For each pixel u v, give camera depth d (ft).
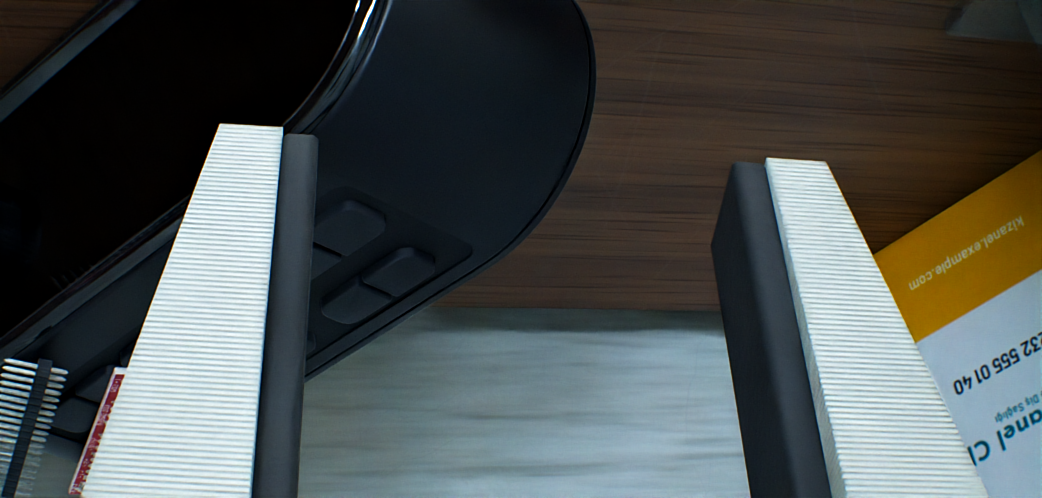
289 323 0.285
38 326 1.003
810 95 1.303
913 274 1.473
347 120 0.902
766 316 0.298
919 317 1.455
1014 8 1.255
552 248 1.417
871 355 0.288
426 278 1.024
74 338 1.011
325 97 0.893
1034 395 1.355
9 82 1.120
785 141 1.347
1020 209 1.415
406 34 0.904
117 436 0.257
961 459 0.272
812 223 0.313
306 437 1.418
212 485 0.252
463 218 0.982
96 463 0.253
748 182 0.322
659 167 1.348
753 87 1.283
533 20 0.983
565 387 1.520
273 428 0.269
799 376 0.288
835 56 1.268
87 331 1.007
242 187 0.304
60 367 1.035
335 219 0.949
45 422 1.078
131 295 0.985
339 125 0.901
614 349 1.559
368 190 0.942
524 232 1.009
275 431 0.268
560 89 0.990
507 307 1.480
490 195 0.979
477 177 0.967
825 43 1.253
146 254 0.960
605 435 1.503
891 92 1.317
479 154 0.959
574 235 1.406
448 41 0.926
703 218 1.418
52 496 1.322
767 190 0.321
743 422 0.306
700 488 1.500
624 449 1.501
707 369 1.576
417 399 1.470
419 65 0.914
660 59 1.238
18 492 1.133
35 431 1.071
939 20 1.252
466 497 1.429
